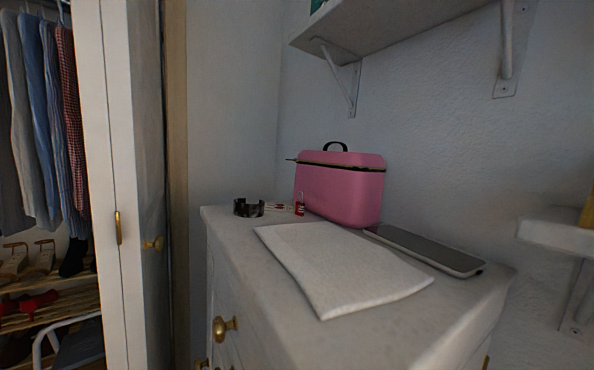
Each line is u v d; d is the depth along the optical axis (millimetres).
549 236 160
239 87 787
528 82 284
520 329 297
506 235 306
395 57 442
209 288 452
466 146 343
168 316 795
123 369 391
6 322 944
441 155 375
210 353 466
